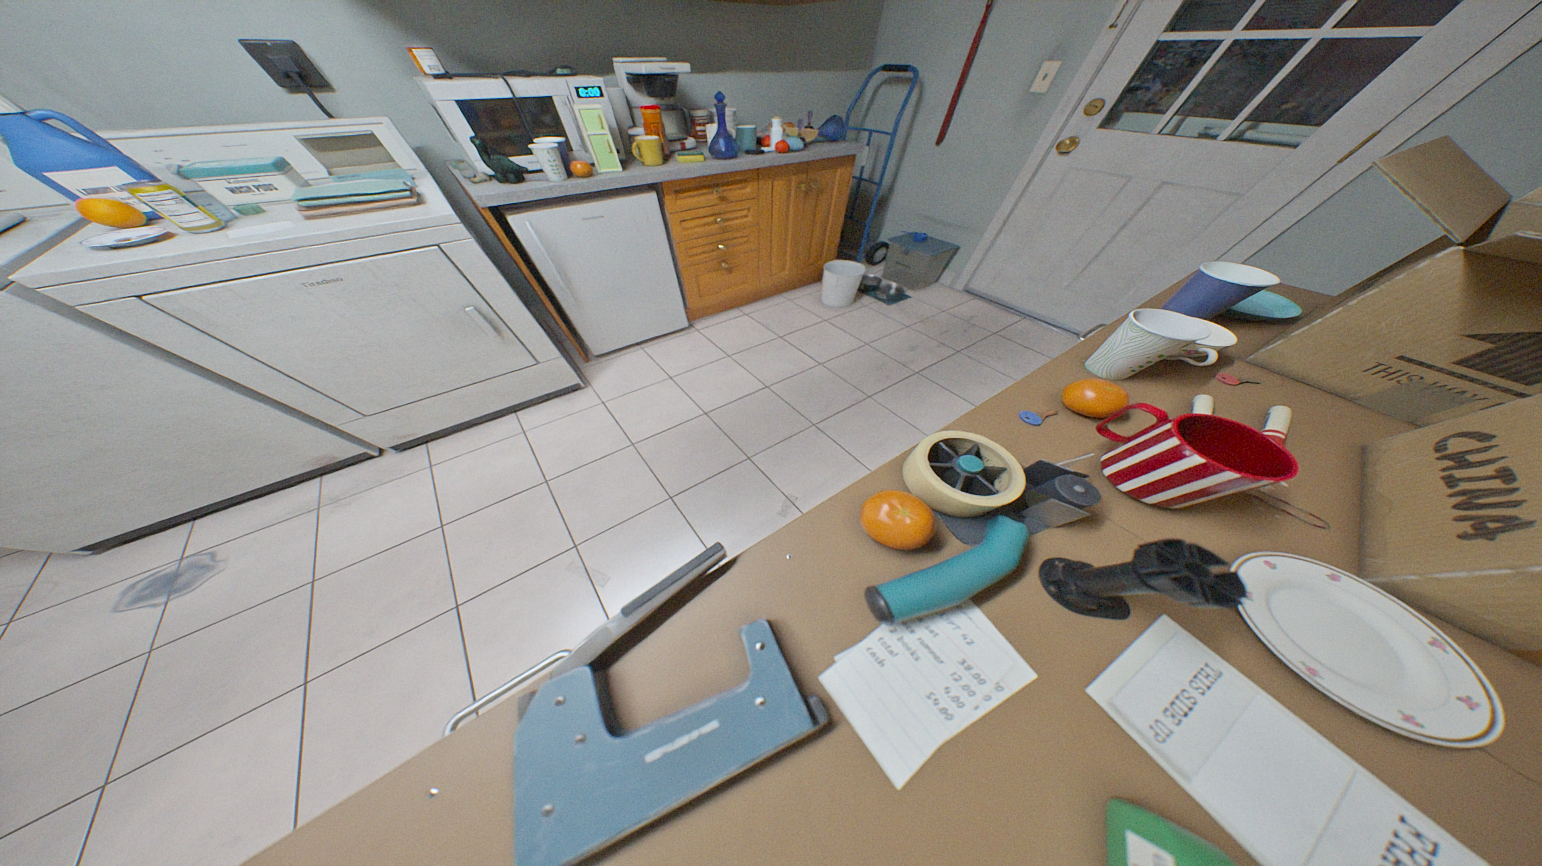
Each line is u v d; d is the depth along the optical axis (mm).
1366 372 464
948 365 1726
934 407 1521
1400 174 398
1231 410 472
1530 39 831
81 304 701
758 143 1581
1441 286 397
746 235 1690
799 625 294
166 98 978
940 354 1789
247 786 733
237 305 813
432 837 214
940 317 2040
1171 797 226
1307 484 391
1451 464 338
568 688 246
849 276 1899
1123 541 345
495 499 1204
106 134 882
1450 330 405
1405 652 276
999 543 309
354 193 861
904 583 286
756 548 339
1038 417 458
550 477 1267
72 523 965
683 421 1460
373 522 1145
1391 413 464
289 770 749
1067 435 440
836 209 1867
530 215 1153
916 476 357
